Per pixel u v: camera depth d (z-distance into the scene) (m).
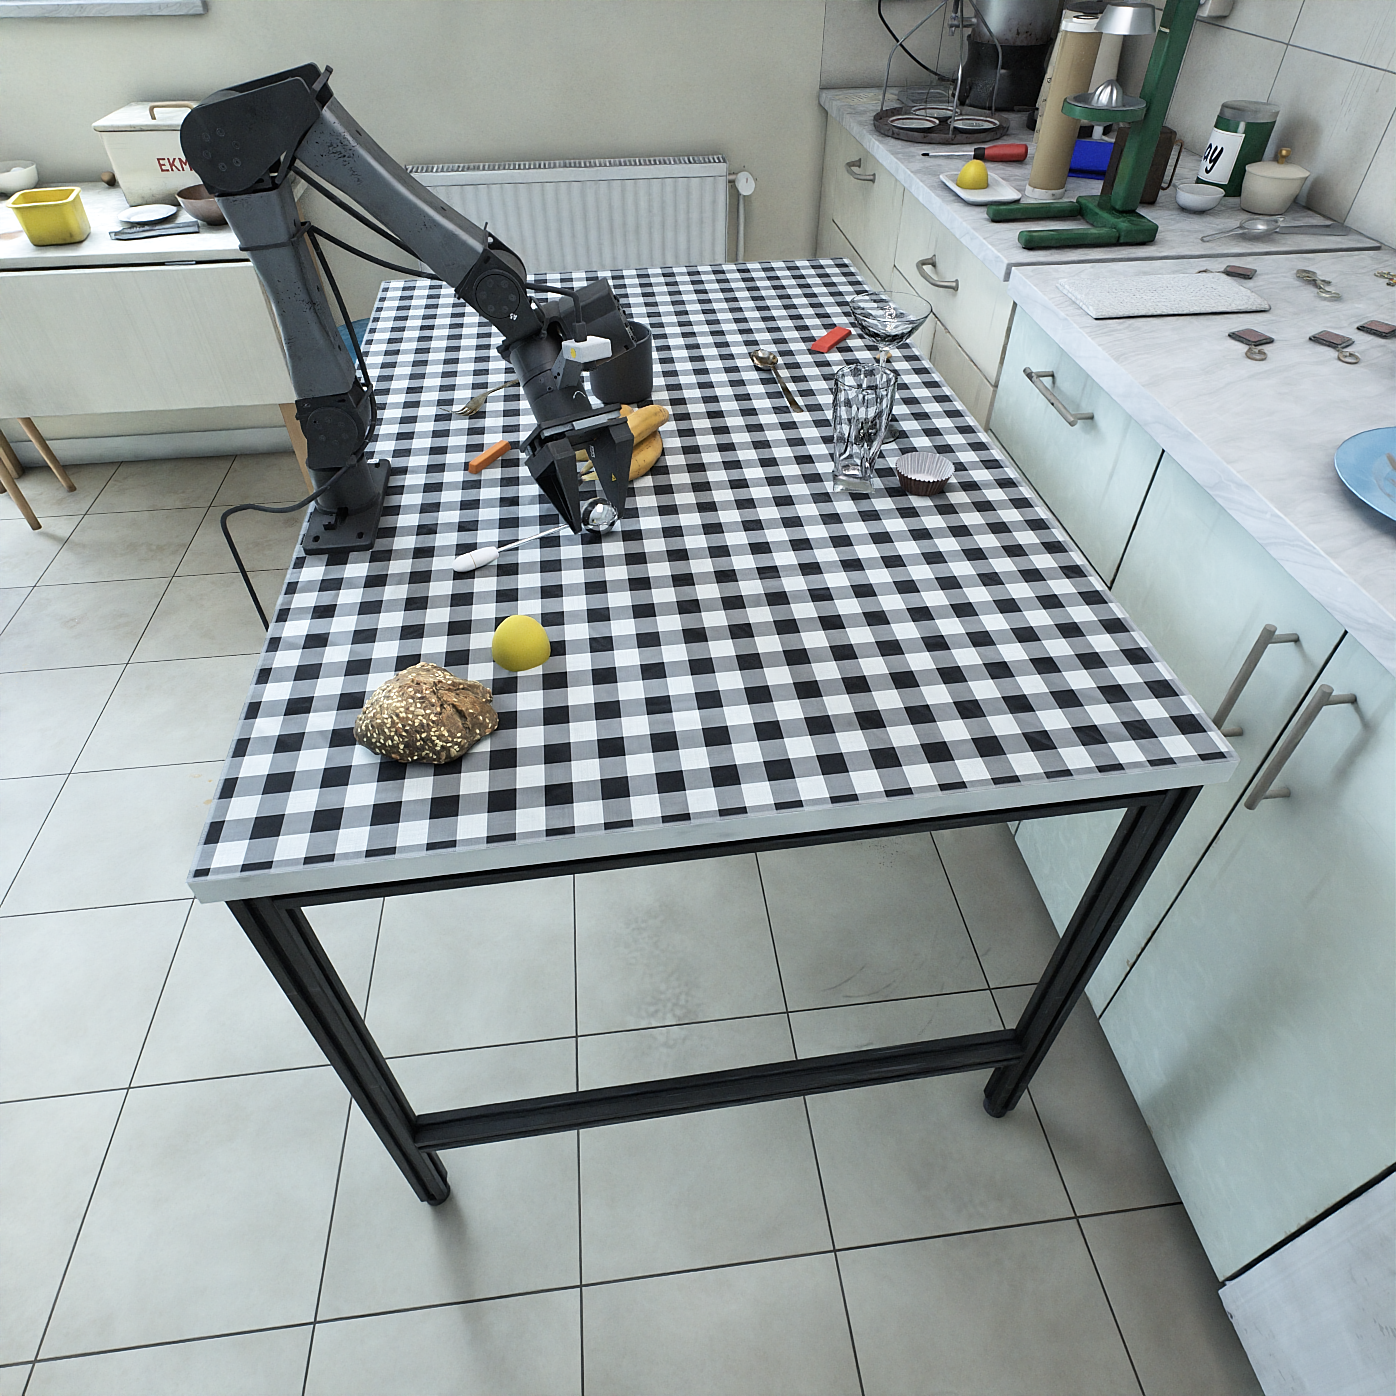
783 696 0.818
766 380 1.301
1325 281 1.245
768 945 1.504
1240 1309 1.008
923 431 1.187
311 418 0.936
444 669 0.822
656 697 0.818
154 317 1.881
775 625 0.893
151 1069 1.354
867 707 0.807
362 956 1.491
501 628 0.836
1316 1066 0.861
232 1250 1.179
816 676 0.838
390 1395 1.068
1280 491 0.850
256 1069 1.354
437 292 1.562
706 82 2.222
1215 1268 1.049
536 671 0.844
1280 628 0.861
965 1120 1.297
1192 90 1.768
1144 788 0.767
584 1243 1.184
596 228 2.305
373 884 0.731
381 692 0.775
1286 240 1.388
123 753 1.827
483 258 0.865
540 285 0.874
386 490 1.081
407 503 1.060
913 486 1.057
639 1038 1.388
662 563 0.970
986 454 1.142
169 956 1.492
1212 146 1.538
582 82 2.192
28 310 1.843
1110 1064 1.356
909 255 1.790
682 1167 1.252
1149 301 1.179
